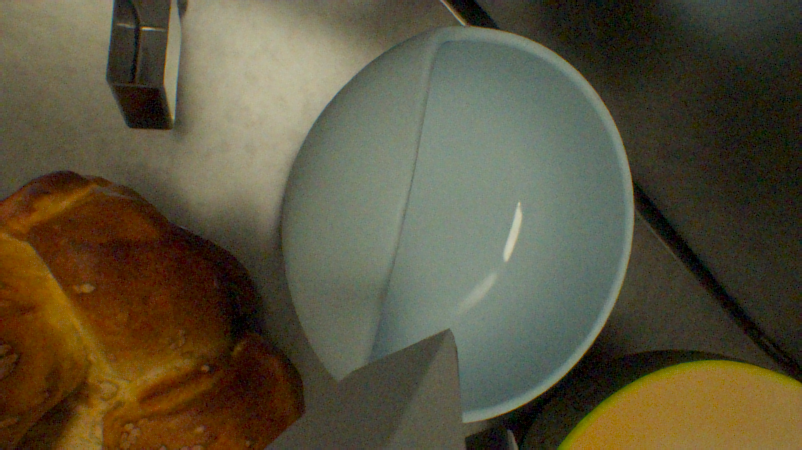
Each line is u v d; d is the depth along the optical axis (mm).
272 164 165
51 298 104
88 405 114
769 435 176
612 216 159
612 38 151
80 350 108
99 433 114
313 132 108
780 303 237
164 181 153
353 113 98
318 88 168
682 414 171
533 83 150
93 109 142
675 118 165
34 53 136
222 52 154
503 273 189
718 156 167
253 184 164
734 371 172
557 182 178
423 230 179
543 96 155
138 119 115
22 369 97
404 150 92
